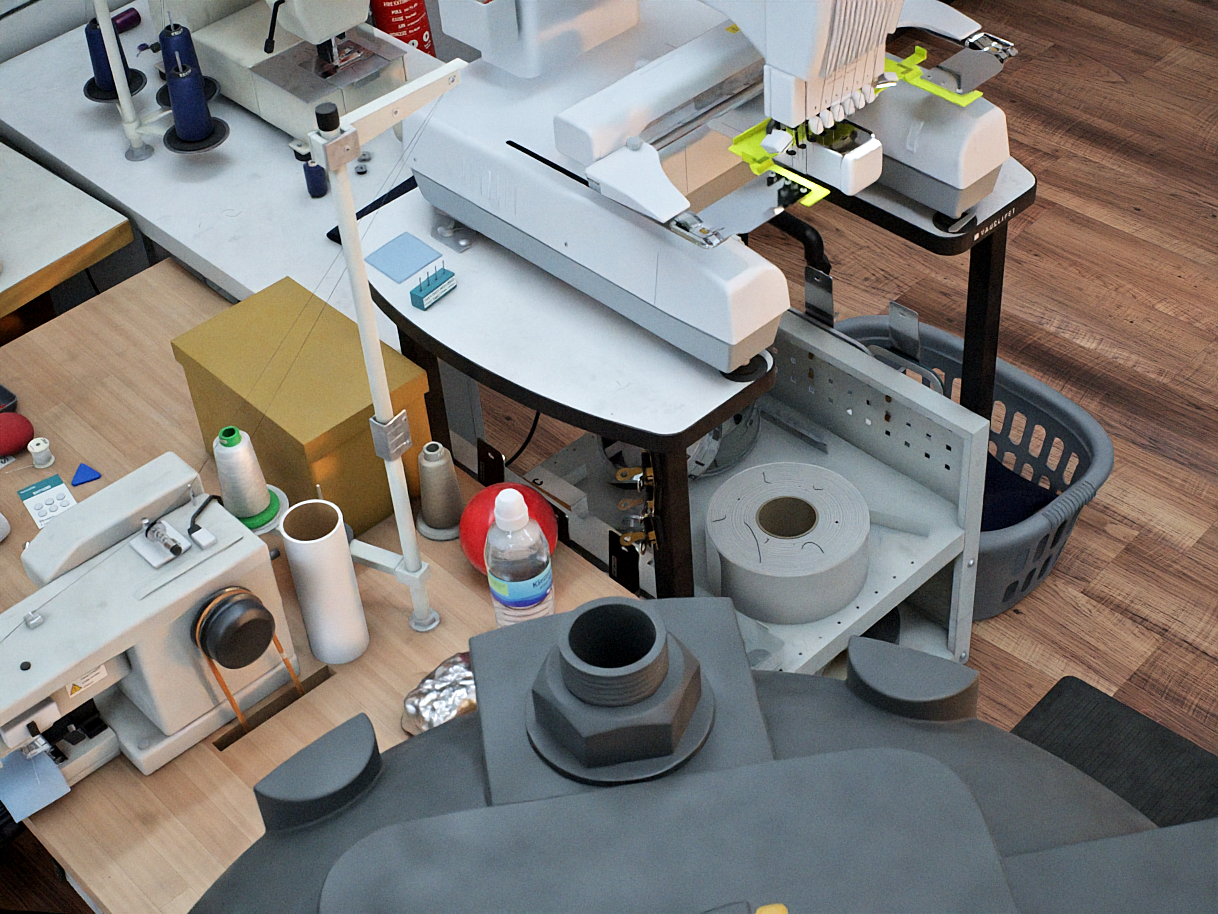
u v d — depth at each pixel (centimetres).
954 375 339.9
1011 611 322.9
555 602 233.4
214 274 281.0
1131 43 458.3
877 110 233.1
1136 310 381.2
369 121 188.1
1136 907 140.1
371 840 146.5
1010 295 387.4
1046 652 315.5
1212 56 451.7
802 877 141.3
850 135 216.4
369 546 229.2
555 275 230.6
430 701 215.5
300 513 220.0
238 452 225.9
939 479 282.2
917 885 140.0
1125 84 444.5
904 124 230.7
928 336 338.7
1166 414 357.4
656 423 213.4
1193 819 287.7
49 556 210.7
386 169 295.2
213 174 297.7
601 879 142.4
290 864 154.7
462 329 228.6
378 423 209.4
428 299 231.3
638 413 214.9
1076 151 424.8
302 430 230.7
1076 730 302.3
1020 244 400.2
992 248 249.7
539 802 148.2
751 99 223.7
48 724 203.6
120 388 270.4
